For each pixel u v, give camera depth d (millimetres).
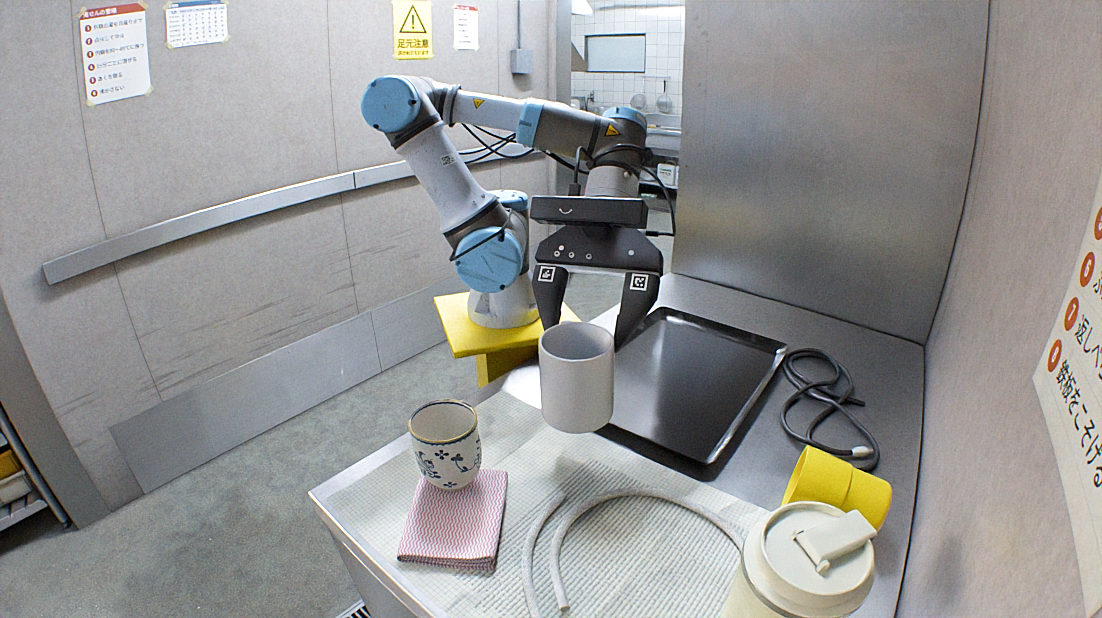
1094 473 135
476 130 2258
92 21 862
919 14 618
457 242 643
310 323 1846
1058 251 242
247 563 1199
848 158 808
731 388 706
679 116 5372
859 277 874
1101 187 177
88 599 926
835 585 229
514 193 780
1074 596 115
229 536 1279
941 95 651
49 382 1028
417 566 431
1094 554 113
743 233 1005
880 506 410
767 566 246
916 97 683
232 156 1398
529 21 2283
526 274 811
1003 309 359
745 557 265
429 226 2212
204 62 1203
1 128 749
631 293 539
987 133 545
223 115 1323
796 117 843
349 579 1209
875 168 781
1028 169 334
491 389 713
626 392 702
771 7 782
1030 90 332
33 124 826
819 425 622
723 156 970
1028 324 281
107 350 1188
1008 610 164
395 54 1774
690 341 836
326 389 1983
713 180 1005
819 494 433
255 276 1599
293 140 1565
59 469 1075
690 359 782
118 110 1031
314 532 1350
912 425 604
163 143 1187
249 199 1482
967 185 682
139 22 980
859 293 884
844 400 669
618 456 584
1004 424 280
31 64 762
